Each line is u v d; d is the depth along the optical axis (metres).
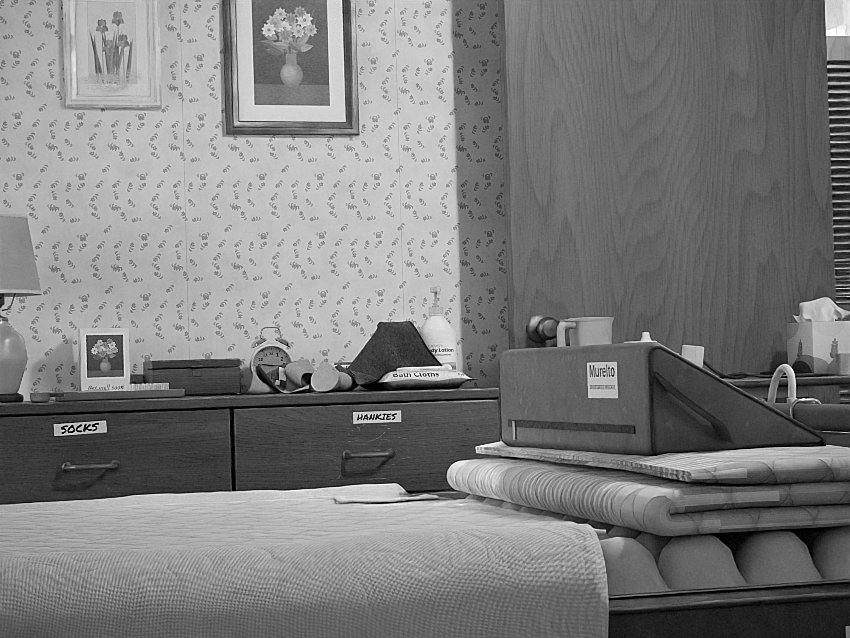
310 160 4.209
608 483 2.045
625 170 4.253
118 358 3.962
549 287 4.158
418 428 3.773
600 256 4.217
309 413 3.711
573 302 4.182
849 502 1.939
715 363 4.334
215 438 3.656
